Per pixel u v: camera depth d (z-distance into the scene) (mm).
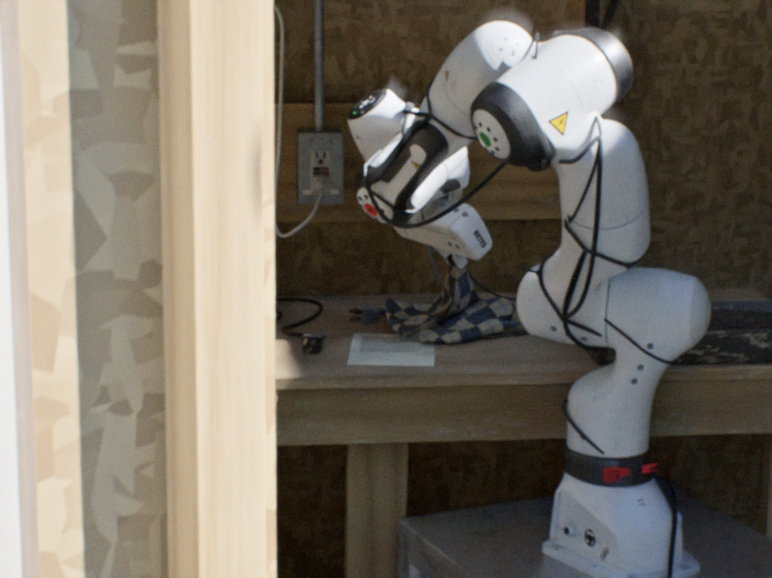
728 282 3232
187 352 883
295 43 3050
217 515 900
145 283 897
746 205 3203
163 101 875
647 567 2372
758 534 2534
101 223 878
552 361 2670
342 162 2980
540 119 2184
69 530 903
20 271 856
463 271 2815
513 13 3079
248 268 881
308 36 3049
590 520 2407
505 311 2830
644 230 2282
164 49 867
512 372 2611
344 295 3061
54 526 898
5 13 827
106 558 917
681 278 2373
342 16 3048
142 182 885
